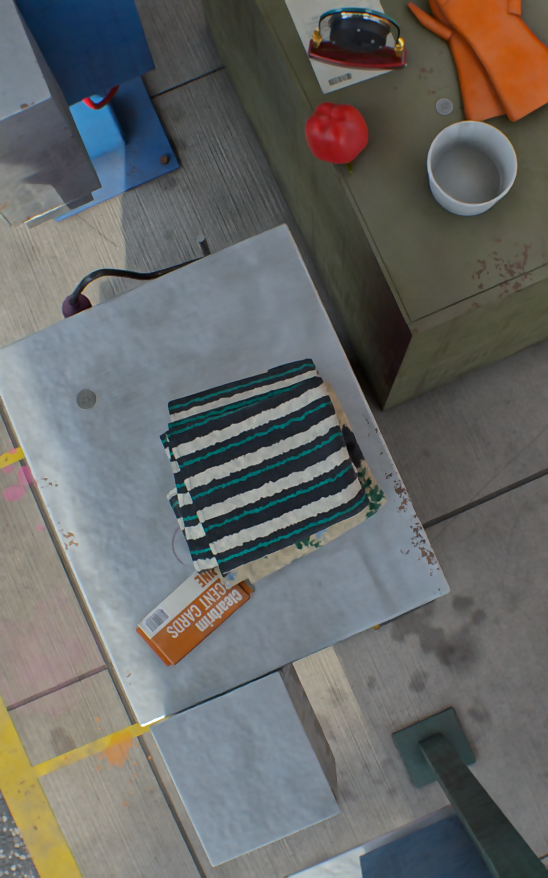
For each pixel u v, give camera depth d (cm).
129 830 255.8
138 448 155.7
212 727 147.6
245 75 239.2
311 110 181.3
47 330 157.0
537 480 263.0
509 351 255.8
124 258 266.6
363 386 264.5
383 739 257.9
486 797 181.3
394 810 256.6
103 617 153.8
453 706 258.6
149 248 266.8
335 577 154.5
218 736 147.5
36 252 266.6
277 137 232.7
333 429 149.7
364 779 257.1
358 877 209.0
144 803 256.3
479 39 180.1
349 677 259.0
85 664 258.8
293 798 146.9
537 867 136.3
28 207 188.8
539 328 238.6
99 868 255.0
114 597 154.1
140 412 156.1
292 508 149.6
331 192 194.7
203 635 153.0
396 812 256.6
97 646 259.2
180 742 147.4
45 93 154.4
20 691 258.2
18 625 259.4
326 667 259.2
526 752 257.9
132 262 266.5
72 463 155.5
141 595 154.1
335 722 258.2
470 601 260.6
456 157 180.4
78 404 156.0
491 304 181.3
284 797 146.9
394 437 263.6
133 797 256.4
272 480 149.9
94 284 266.0
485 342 223.1
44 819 255.7
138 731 257.6
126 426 156.0
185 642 152.9
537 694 259.0
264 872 255.2
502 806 256.8
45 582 260.3
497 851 150.1
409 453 263.3
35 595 260.0
